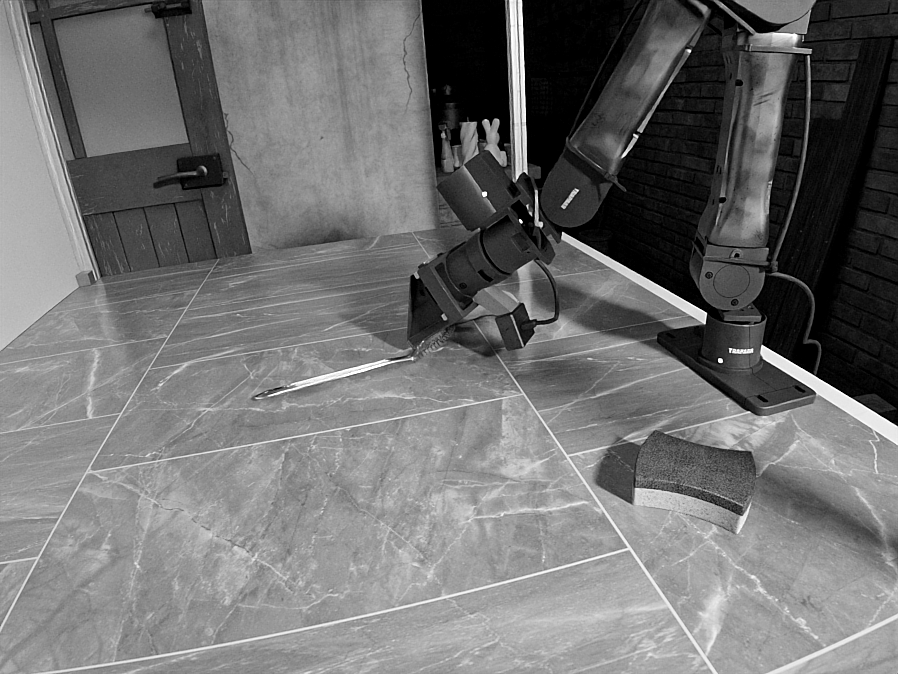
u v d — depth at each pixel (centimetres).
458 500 42.5
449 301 58.1
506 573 35.5
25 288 87.7
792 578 32.7
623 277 87.3
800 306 187.3
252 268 108.4
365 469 46.9
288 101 166.6
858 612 29.7
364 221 187.5
